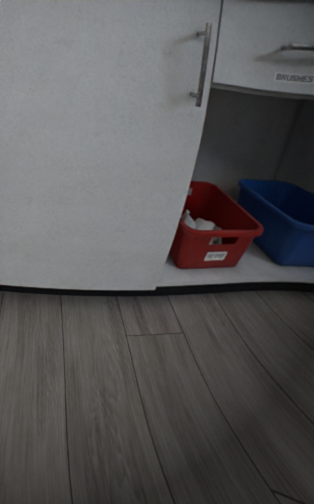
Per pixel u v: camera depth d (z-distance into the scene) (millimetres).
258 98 1050
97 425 502
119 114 605
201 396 537
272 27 489
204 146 1163
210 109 1102
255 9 482
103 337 731
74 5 535
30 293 902
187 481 420
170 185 648
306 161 993
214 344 659
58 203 696
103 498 399
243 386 551
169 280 781
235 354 623
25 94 613
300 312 732
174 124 596
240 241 745
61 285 789
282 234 768
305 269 763
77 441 475
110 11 530
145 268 742
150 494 405
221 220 937
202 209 1065
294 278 732
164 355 651
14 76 601
